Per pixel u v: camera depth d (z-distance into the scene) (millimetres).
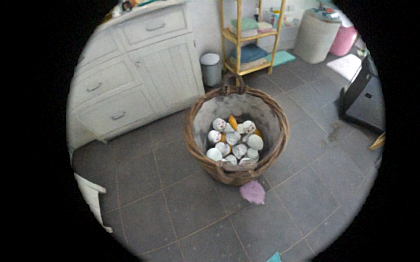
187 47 894
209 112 903
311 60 1673
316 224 739
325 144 1045
